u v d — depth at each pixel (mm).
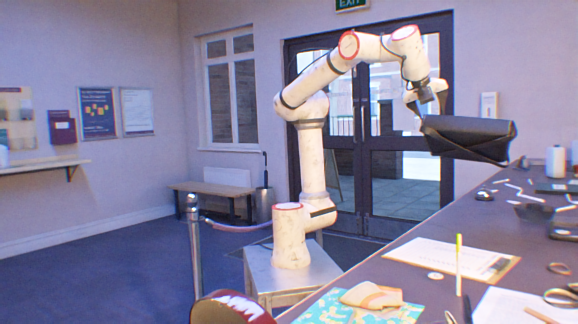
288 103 1386
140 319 2687
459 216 1593
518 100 3154
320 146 1540
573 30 2884
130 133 5065
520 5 3072
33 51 4171
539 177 2340
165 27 5424
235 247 4093
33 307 2904
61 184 4439
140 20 5129
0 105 3927
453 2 3370
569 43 2907
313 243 1704
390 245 1292
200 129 5577
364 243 4040
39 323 2667
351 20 3968
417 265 1112
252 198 5068
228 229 2022
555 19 2944
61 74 4401
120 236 4625
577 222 1438
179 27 5582
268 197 4613
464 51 3361
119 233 4748
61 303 2958
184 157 5743
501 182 2242
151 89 5266
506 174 2488
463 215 1604
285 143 4676
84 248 4232
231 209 4609
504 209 1666
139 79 5149
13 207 4072
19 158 4103
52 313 2805
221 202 5303
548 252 1165
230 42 5188
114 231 4841
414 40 1128
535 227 1406
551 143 3048
